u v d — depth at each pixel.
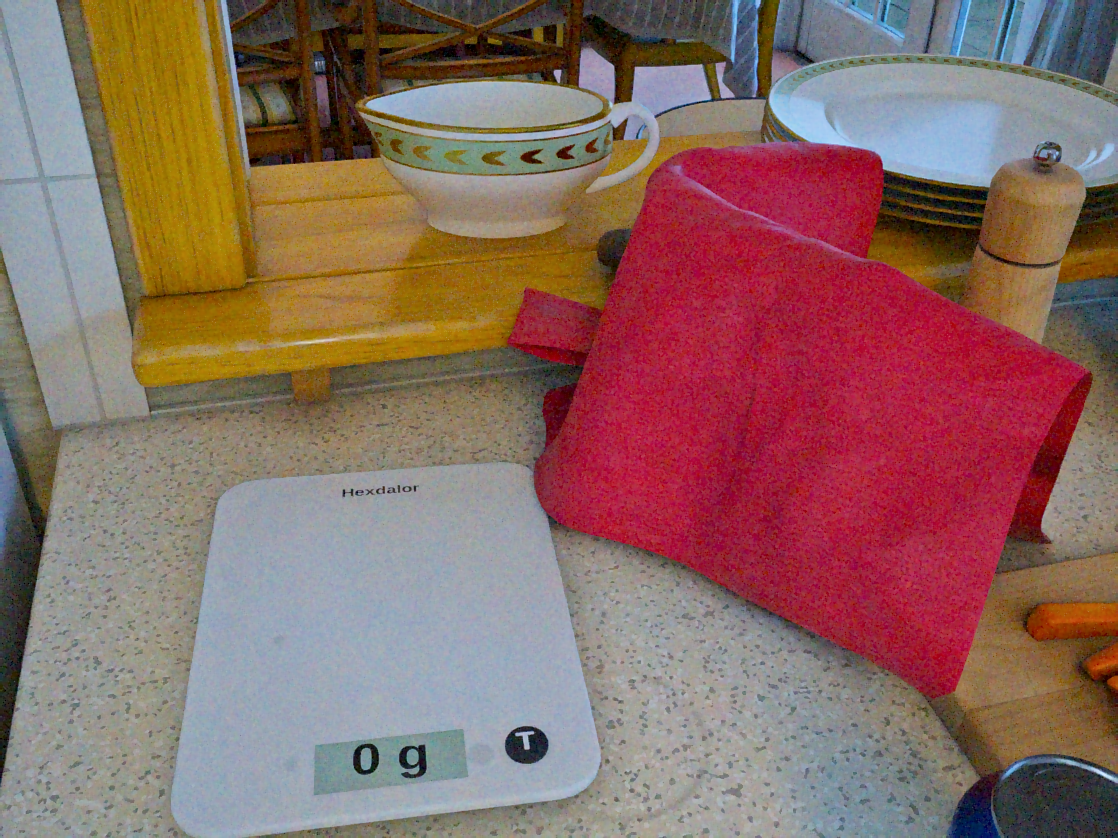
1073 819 0.317
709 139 0.848
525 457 0.651
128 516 0.599
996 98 0.841
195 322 0.603
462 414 0.686
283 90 2.516
